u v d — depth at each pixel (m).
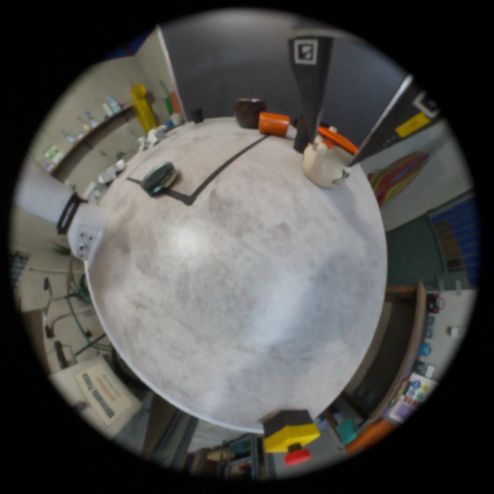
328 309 0.099
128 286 0.105
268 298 0.108
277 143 0.216
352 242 0.126
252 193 0.149
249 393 0.059
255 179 0.159
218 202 0.145
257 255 0.122
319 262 0.119
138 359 0.061
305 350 0.083
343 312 0.095
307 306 0.103
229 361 0.082
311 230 0.132
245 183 0.156
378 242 0.126
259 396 0.055
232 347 0.090
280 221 0.135
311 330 0.093
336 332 0.086
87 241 0.094
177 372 0.067
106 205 0.179
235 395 0.057
